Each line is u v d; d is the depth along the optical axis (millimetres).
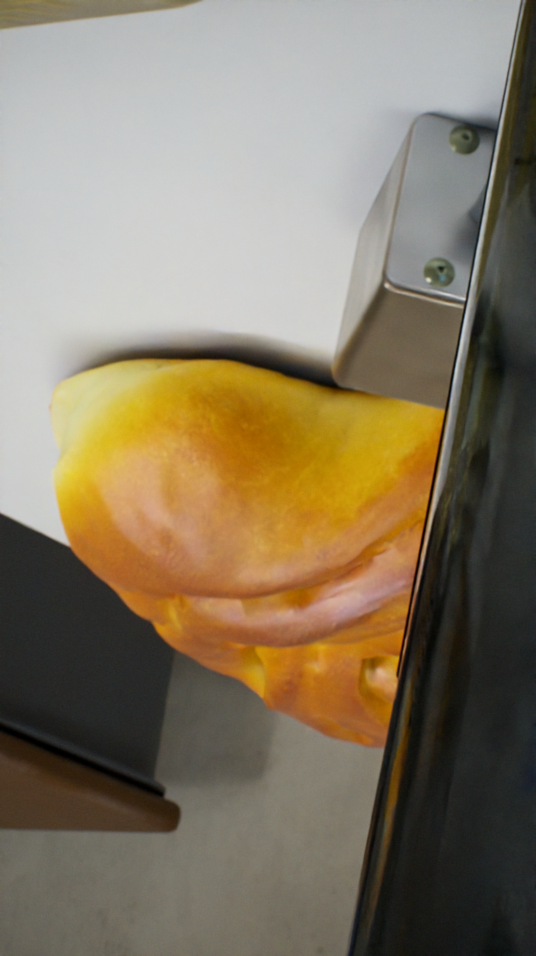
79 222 509
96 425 554
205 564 554
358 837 1689
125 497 554
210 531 549
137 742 1679
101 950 1793
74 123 469
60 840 1854
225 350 557
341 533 544
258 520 547
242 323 541
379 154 458
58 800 1657
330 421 547
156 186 487
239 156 469
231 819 1761
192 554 553
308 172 470
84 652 1653
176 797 1799
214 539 550
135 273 527
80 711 1646
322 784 1723
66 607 1646
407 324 445
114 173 486
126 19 430
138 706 1683
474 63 422
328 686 595
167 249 513
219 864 1754
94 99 459
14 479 665
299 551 548
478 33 413
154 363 556
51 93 460
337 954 1667
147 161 478
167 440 544
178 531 551
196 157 473
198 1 401
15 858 1875
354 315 459
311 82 438
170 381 546
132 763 1674
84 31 437
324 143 458
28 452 643
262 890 1723
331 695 598
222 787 1776
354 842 1690
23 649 1616
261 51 431
